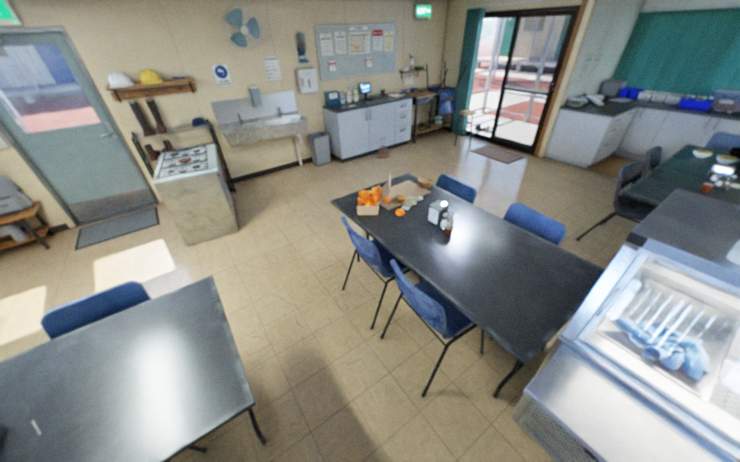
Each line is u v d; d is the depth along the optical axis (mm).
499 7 4552
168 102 3569
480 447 1584
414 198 2374
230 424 1722
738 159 2803
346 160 5034
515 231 1989
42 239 3188
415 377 1912
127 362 1291
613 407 942
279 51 4017
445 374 1921
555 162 4695
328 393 1848
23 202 3067
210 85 3737
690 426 872
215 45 3578
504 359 1992
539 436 1467
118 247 3221
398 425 1686
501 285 1587
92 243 3293
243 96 4016
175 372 1245
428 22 5180
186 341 1369
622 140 4645
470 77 5219
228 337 1378
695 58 4152
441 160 4937
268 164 4676
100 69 3105
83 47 2964
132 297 1621
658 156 2999
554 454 1414
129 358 1307
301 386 1891
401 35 4989
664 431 882
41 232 3249
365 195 2235
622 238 3028
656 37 4370
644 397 948
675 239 896
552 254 1781
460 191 2479
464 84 5381
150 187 3871
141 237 3365
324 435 1658
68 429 1077
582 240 3025
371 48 4769
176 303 1565
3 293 2694
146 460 990
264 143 4483
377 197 2155
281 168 4835
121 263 2990
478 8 4718
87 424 1089
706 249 853
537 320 1394
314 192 4137
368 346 2110
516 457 1542
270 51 3953
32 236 3188
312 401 1812
